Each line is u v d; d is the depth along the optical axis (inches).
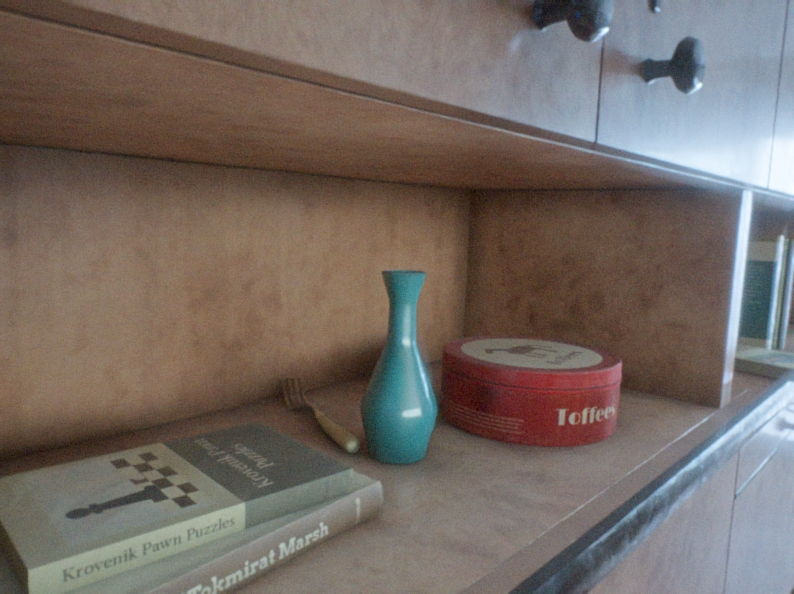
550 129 13.09
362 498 16.77
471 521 17.26
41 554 11.98
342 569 14.68
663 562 22.34
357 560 15.09
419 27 9.75
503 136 13.90
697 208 29.08
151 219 23.10
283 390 27.65
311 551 15.42
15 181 19.67
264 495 14.83
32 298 20.41
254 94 10.04
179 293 24.26
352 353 31.71
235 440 18.36
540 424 23.12
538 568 15.02
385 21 9.19
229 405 26.55
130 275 22.75
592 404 23.45
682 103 18.66
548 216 34.31
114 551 12.46
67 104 11.65
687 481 21.46
